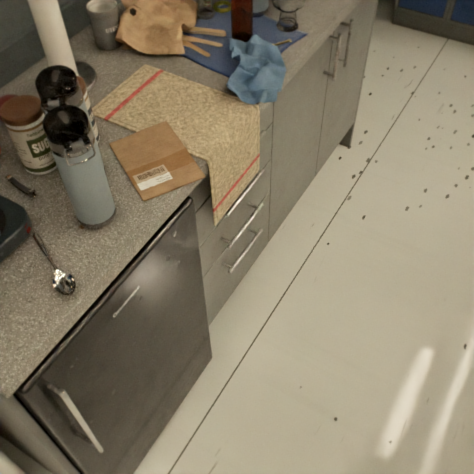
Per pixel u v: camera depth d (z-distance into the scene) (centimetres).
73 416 115.8
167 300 134.4
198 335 164.9
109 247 107.9
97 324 109.1
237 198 159.0
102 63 147.7
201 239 147.9
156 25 150.7
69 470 133.8
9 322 97.8
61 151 93.8
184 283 139.5
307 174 213.4
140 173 120.2
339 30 178.3
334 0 165.3
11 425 126.3
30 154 116.1
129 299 116.8
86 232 110.5
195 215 138.5
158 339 139.3
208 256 157.3
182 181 118.4
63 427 113.9
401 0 310.1
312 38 152.6
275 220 200.6
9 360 93.1
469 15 296.2
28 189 116.5
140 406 146.8
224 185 134.5
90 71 143.3
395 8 315.2
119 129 130.3
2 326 97.3
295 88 164.4
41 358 96.7
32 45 145.6
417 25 317.3
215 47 150.9
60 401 108.5
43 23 126.5
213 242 156.3
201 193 136.4
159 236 118.1
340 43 170.6
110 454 141.9
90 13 143.4
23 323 97.6
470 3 291.7
